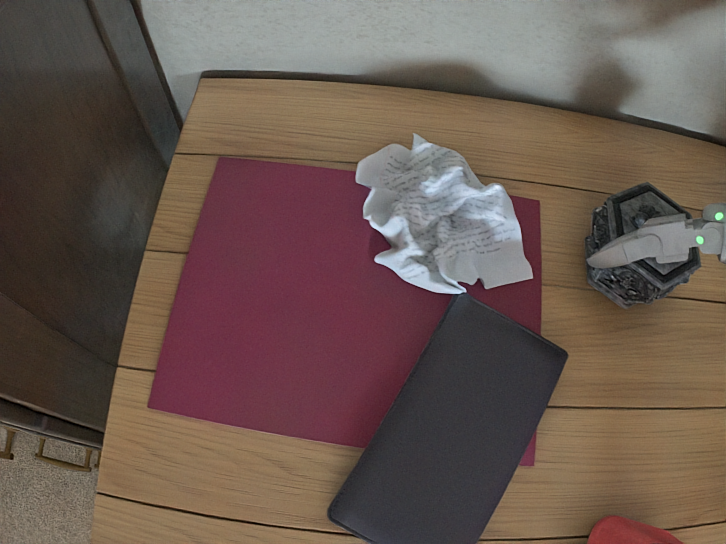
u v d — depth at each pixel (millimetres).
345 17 500
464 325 434
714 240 283
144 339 449
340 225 493
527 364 421
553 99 576
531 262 481
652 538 307
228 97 563
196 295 462
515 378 416
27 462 1071
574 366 445
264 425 418
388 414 406
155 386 428
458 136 544
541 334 457
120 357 441
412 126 548
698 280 482
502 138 545
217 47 549
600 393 434
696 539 375
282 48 548
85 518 1029
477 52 526
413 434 398
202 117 551
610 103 562
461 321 436
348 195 506
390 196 495
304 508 395
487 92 583
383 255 460
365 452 394
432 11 481
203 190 512
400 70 567
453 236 480
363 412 424
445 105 562
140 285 470
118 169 518
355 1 478
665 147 554
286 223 493
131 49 485
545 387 413
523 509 395
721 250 280
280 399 427
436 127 549
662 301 471
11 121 321
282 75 590
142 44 509
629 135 557
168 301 464
